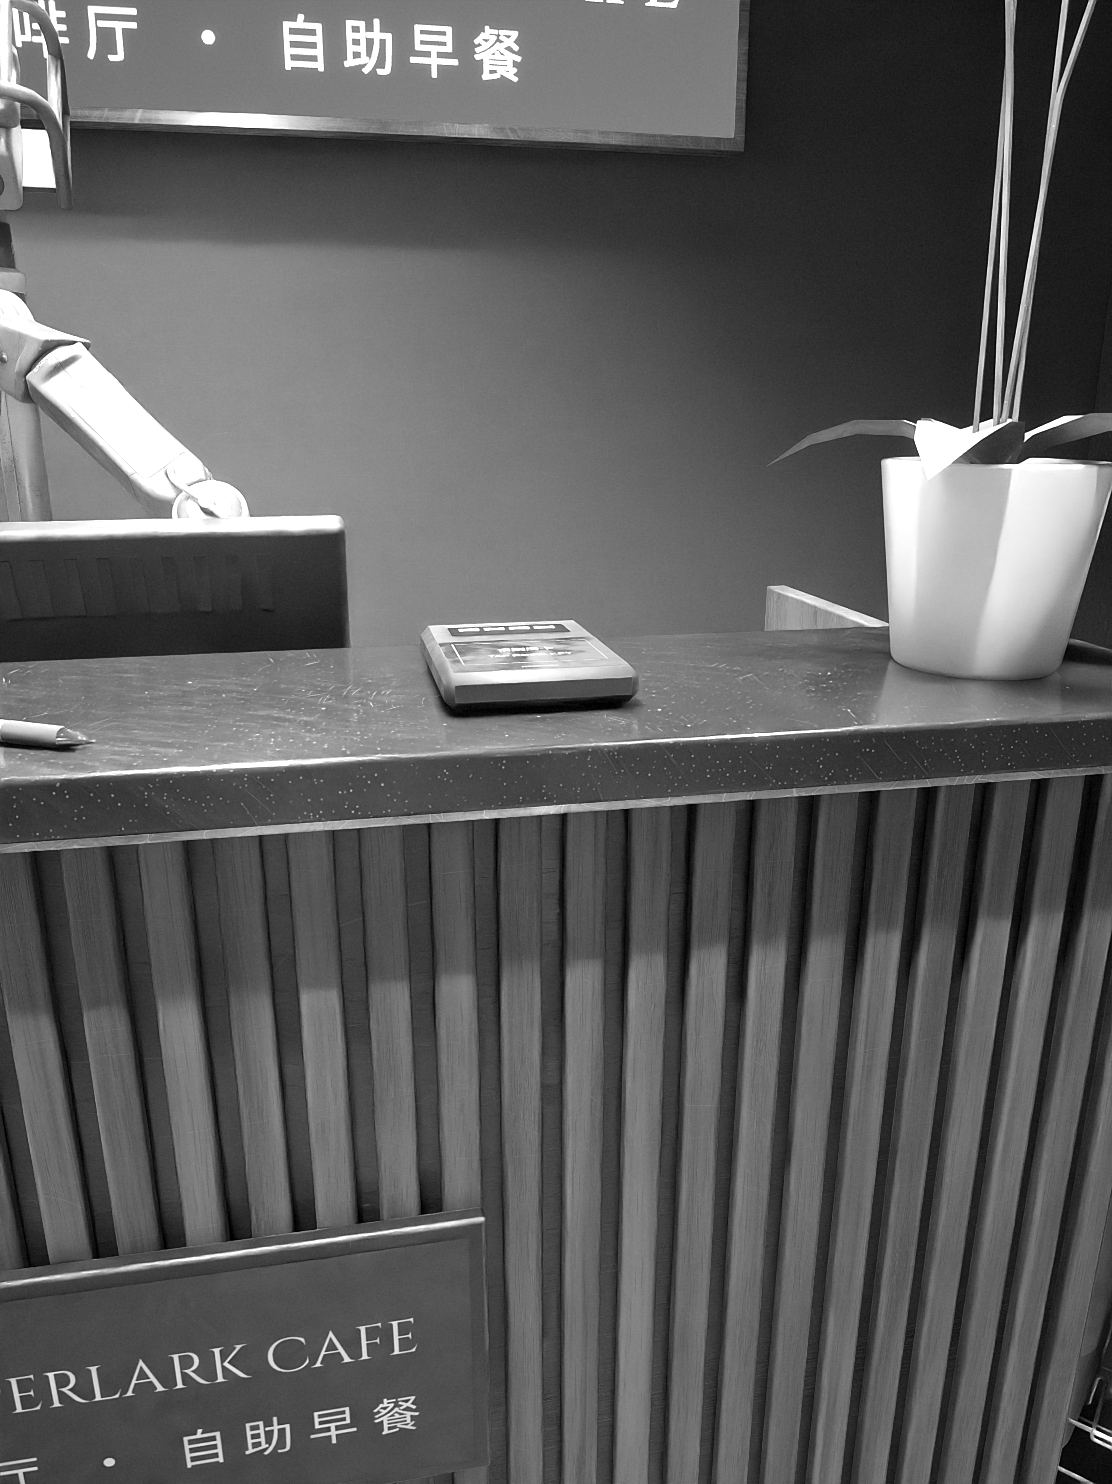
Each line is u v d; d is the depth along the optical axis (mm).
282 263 1821
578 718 537
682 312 1977
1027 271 595
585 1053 577
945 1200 661
